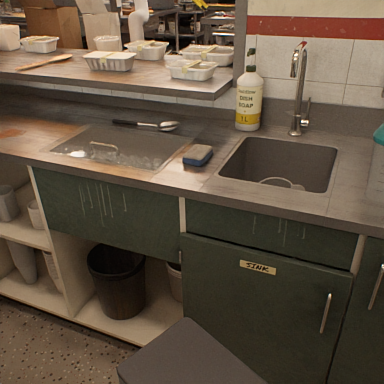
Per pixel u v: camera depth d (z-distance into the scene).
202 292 1.202
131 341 1.550
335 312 1.029
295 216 0.924
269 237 1.014
